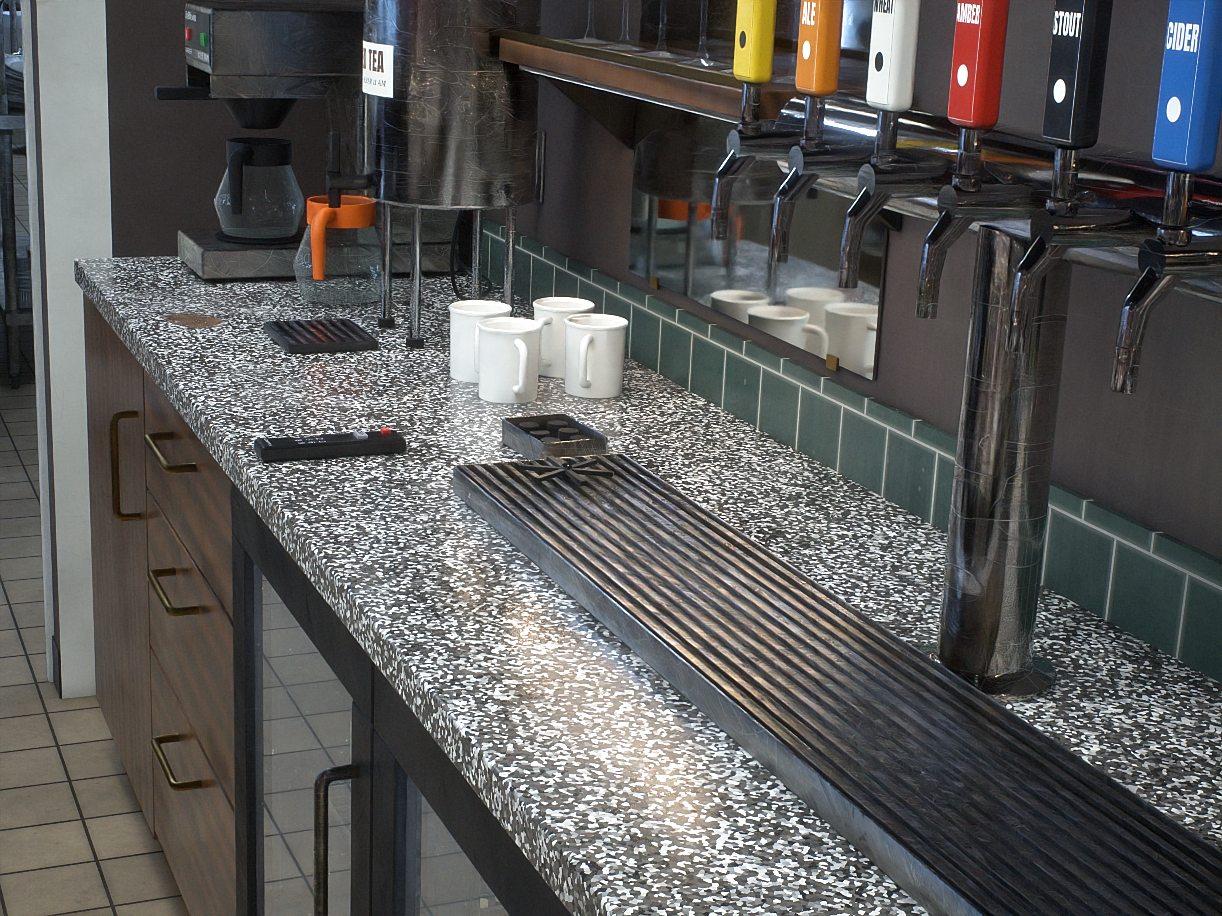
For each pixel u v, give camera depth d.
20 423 5.722
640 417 2.414
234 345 2.710
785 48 2.267
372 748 1.760
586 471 2.022
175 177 3.594
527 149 2.711
